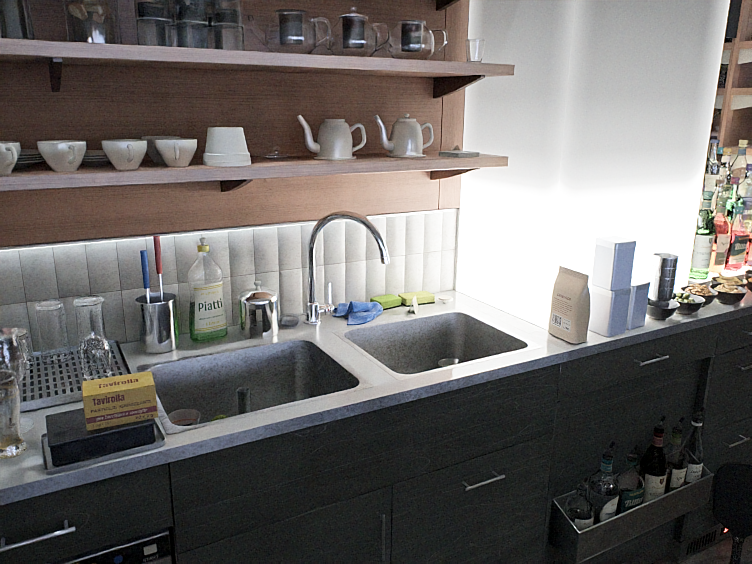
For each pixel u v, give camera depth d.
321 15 1.749
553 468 1.812
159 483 1.222
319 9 1.742
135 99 1.569
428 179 2.057
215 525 1.307
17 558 1.123
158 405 1.360
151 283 1.712
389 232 2.045
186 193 1.686
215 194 1.725
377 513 1.514
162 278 1.719
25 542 1.091
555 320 1.786
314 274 1.844
